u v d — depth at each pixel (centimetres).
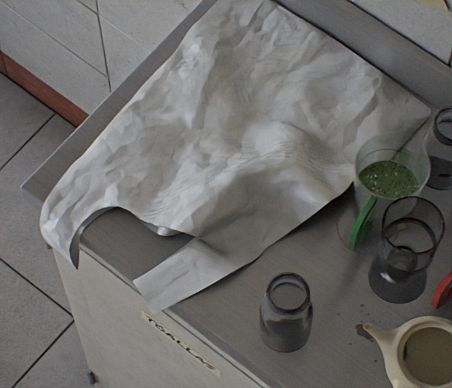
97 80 244.9
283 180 157.1
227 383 171.5
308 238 160.9
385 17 163.8
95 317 193.3
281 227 160.3
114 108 168.7
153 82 169.6
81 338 211.9
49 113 273.8
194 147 165.5
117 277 168.8
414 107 167.7
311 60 170.8
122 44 224.8
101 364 216.7
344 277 158.7
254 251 159.8
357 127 166.3
